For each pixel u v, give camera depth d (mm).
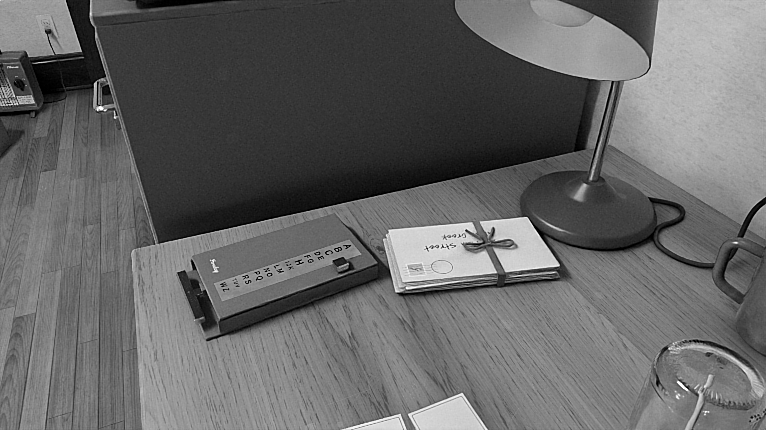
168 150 679
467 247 608
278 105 701
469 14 481
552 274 593
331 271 580
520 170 791
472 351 519
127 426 1338
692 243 650
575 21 432
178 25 611
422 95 771
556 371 499
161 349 524
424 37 727
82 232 1980
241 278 571
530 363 507
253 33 645
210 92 662
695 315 555
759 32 640
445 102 791
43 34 2883
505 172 787
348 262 592
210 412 467
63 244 1924
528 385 487
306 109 718
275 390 485
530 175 779
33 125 2695
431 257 604
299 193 780
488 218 694
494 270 585
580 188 671
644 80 803
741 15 655
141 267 622
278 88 690
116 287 1741
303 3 648
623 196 678
